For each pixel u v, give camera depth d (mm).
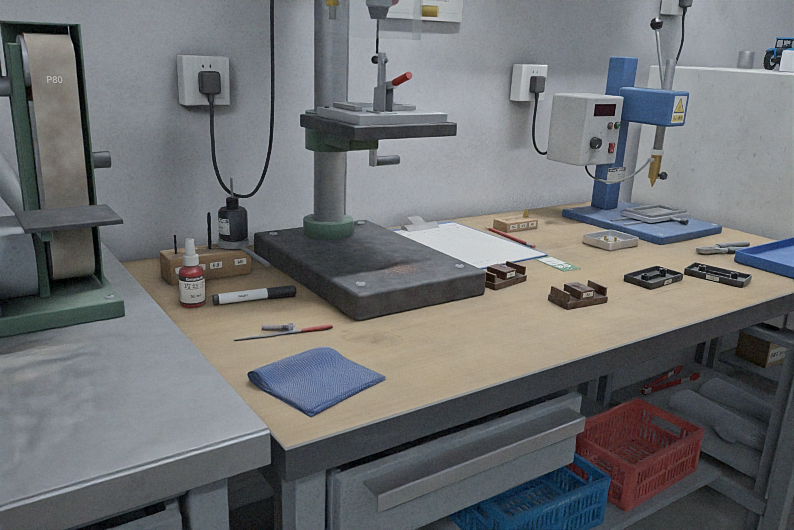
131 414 679
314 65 1262
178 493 685
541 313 1123
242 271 1243
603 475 1516
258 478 1605
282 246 1268
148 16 1201
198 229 1358
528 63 1719
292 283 1212
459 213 1728
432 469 858
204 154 1323
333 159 1297
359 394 840
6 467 589
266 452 670
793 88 1593
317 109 1158
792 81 1593
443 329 1043
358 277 1118
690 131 1822
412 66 1532
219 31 1276
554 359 958
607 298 1179
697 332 1119
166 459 615
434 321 1071
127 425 660
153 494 614
